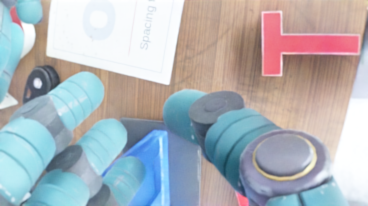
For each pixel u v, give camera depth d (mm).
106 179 173
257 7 269
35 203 112
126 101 336
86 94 144
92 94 146
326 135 274
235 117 122
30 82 347
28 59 373
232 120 121
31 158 104
